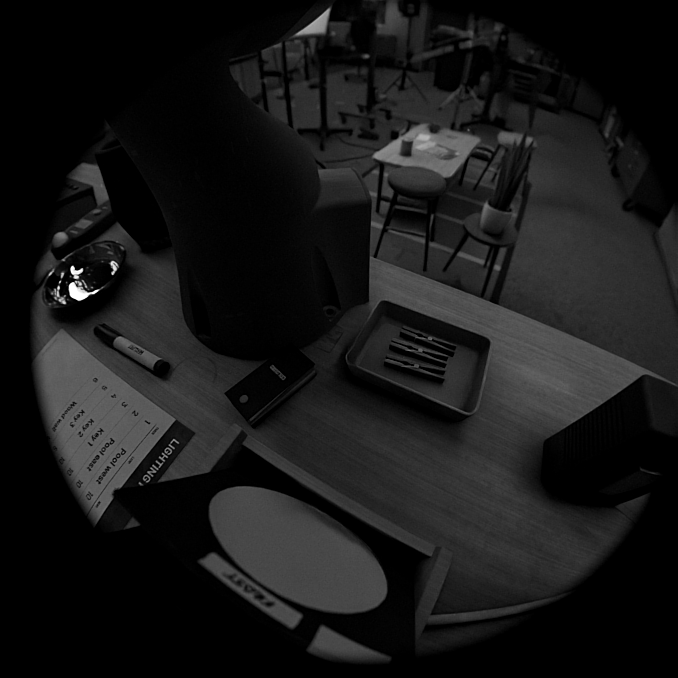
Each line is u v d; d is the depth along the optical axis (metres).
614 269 1.996
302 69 5.892
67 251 0.448
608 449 0.198
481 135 3.624
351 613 0.124
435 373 0.348
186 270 0.298
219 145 0.198
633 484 0.205
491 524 0.254
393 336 0.379
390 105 4.274
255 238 0.266
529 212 2.400
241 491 0.198
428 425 0.313
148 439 0.283
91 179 0.658
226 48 0.167
